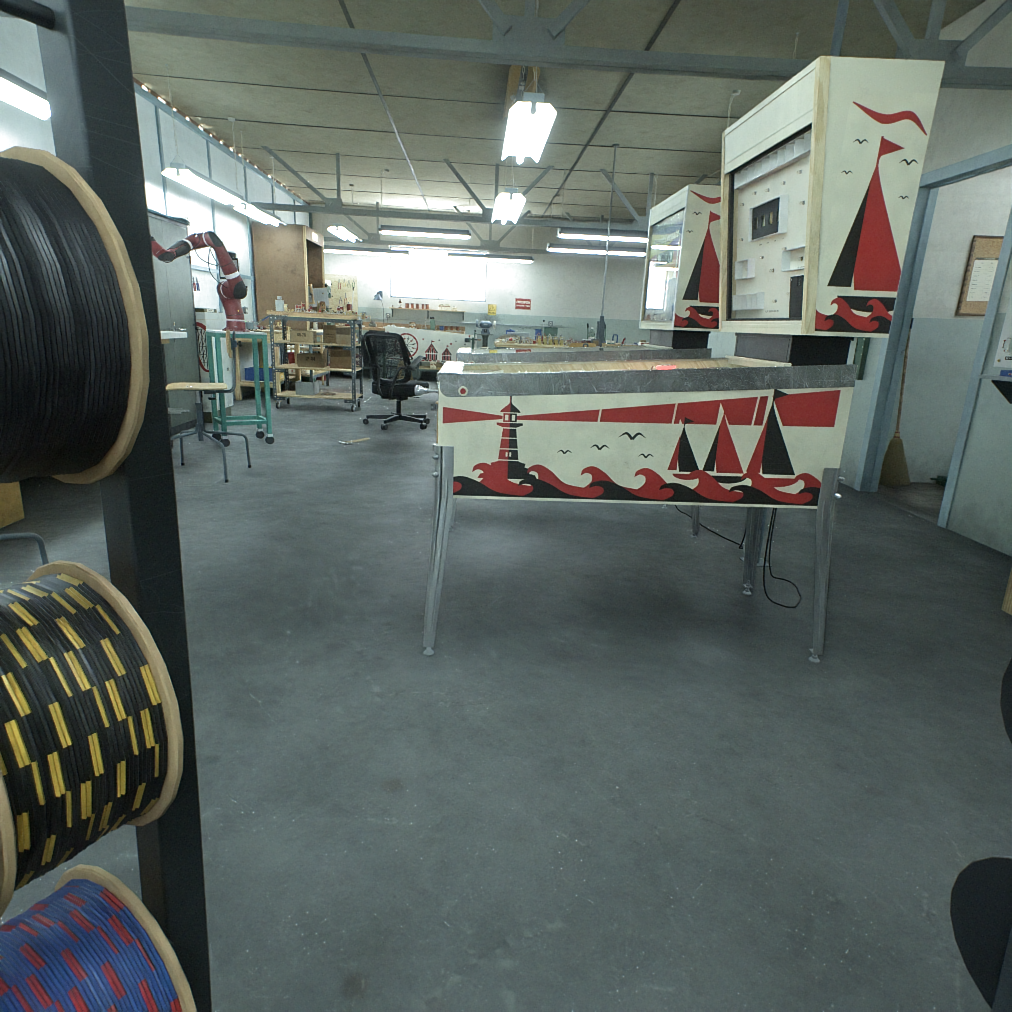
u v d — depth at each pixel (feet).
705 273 10.839
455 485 7.096
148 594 1.139
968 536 12.965
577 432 7.019
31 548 10.186
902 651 8.135
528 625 8.313
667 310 11.565
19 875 0.916
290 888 4.411
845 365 6.983
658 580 10.009
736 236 8.548
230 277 17.016
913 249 15.055
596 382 6.890
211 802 5.137
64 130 0.969
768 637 8.312
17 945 1.127
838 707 6.837
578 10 10.337
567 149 24.671
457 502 13.783
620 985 3.878
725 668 7.494
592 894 4.461
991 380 11.937
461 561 10.413
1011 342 11.824
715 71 10.723
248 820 4.970
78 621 0.993
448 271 41.334
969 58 13.543
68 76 0.940
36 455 0.870
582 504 14.076
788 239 7.185
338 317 25.129
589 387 6.899
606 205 35.495
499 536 11.715
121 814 1.020
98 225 0.861
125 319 0.867
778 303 7.527
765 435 7.135
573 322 42.168
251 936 4.078
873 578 10.538
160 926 1.307
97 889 1.230
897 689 7.253
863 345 16.352
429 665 7.249
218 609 8.387
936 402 17.263
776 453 7.193
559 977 3.904
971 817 5.395
